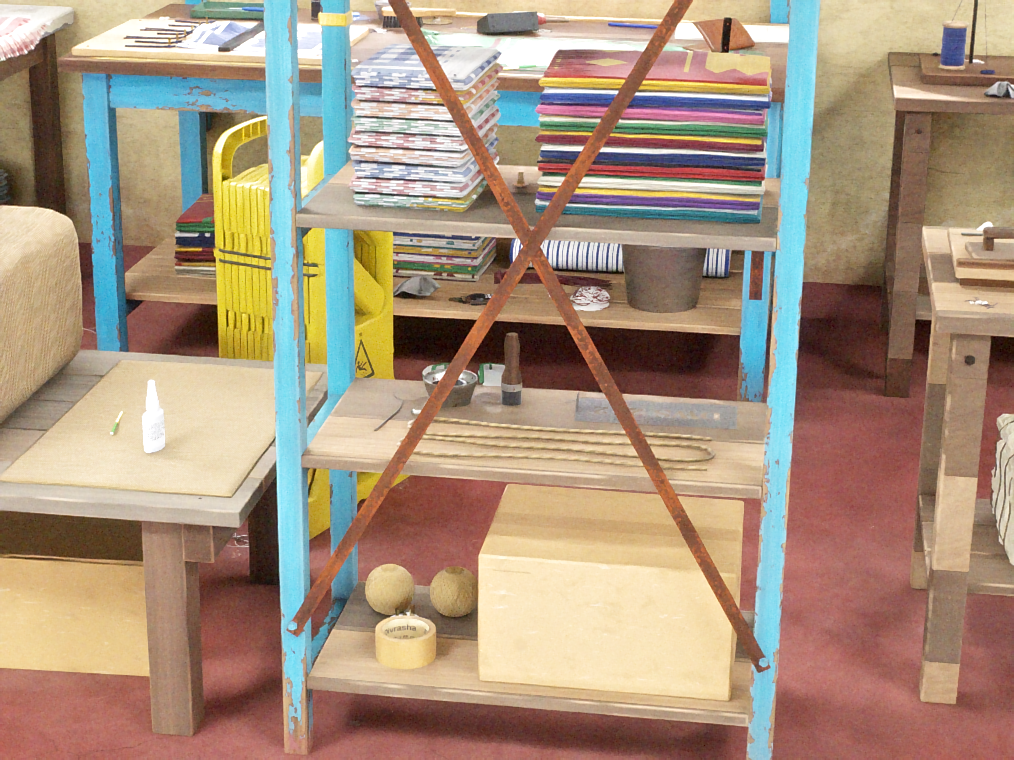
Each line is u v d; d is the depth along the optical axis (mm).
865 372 5079
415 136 2946
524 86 4508
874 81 5278
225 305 4044
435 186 2958
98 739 3287
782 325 2891
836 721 3375
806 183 2818
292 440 3067
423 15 5099
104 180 4775
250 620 3706
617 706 3131
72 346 3709
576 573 3107
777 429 2944
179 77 4680
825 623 3725
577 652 3150
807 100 2780
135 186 5686
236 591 3823
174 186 5669
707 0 5275
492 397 3331
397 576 3392
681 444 3125
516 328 5386
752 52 4836
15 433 3426
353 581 3510
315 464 3073
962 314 3194
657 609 3104
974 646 3644
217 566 3928
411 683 3187
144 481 3221
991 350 5259
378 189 2972
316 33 4908
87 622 3470
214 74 4607
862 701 3442
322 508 4062
